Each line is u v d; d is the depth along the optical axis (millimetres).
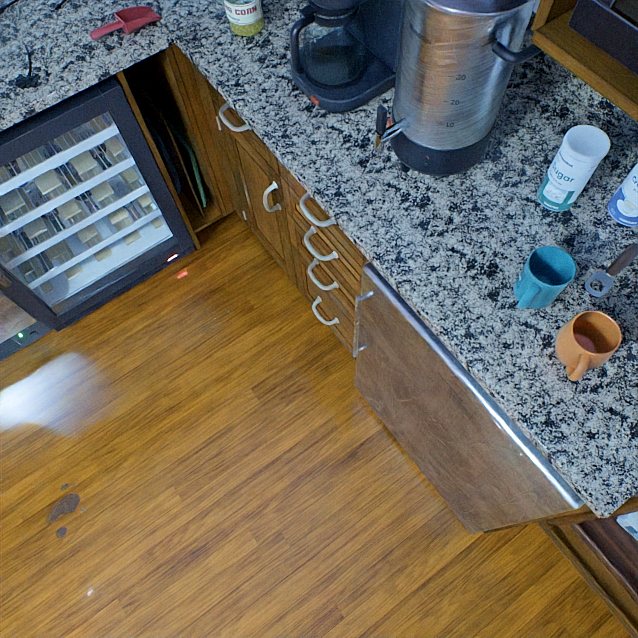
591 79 685
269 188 1447
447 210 1091
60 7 1406
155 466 1811
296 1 1374
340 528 1705
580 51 693
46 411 1908
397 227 1079
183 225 1911
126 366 1964
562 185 1012
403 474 1764
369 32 1192
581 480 867
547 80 1224
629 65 651
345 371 1918
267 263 2115
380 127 955
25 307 1749
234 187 1883
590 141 949
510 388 934
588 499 861
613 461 876
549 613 1584
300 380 1912
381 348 1319
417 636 1575
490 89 895
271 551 1687
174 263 2135
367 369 1557
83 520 1751
